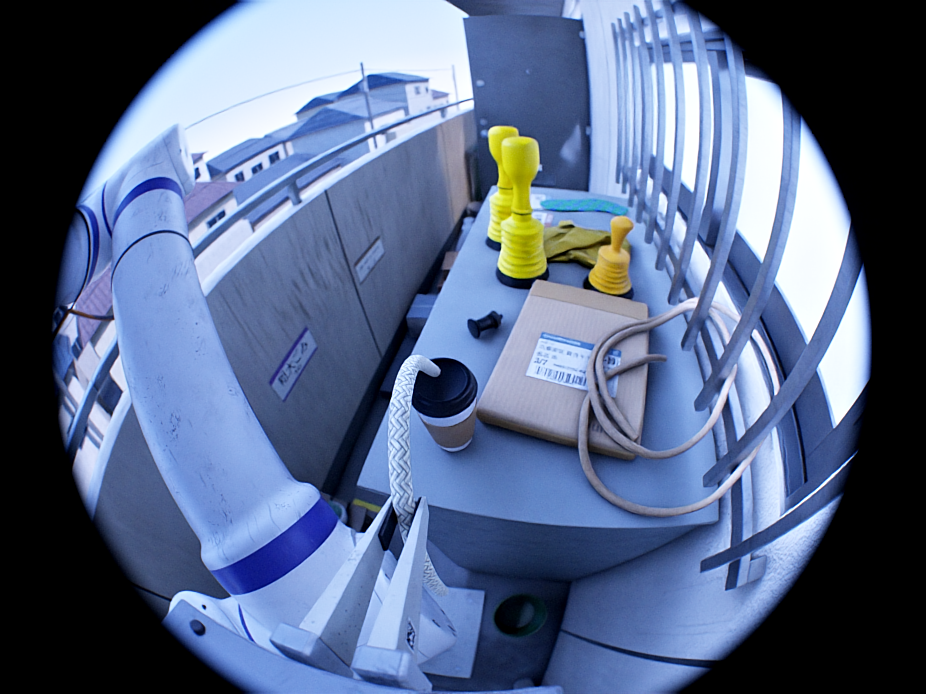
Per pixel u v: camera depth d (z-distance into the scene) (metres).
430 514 0.406
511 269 0.557
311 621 0.063
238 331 0.791
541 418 0.364
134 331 0.168
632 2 0.311
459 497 0.333
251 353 0.852
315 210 1.046
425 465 0.364
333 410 1.323
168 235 0.213
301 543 0.193
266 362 0.921
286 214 0.943
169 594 0.329
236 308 0.773
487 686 0.658
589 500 0.311
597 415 0.345
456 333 0.509
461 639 0.838
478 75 1.619
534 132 1.852
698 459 0.313
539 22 1.182
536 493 0.327
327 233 1.144
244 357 0.823
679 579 0.292
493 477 0.346
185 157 0.251
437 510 0.379
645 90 0.429
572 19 1.086
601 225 0.726
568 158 1.921
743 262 0.361
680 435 0.342
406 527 0.143
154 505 0.427
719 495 0.217
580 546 0.410
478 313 0.536
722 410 0.280
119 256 0.166
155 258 0.193
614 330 0.432
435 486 0.345
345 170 1.242
